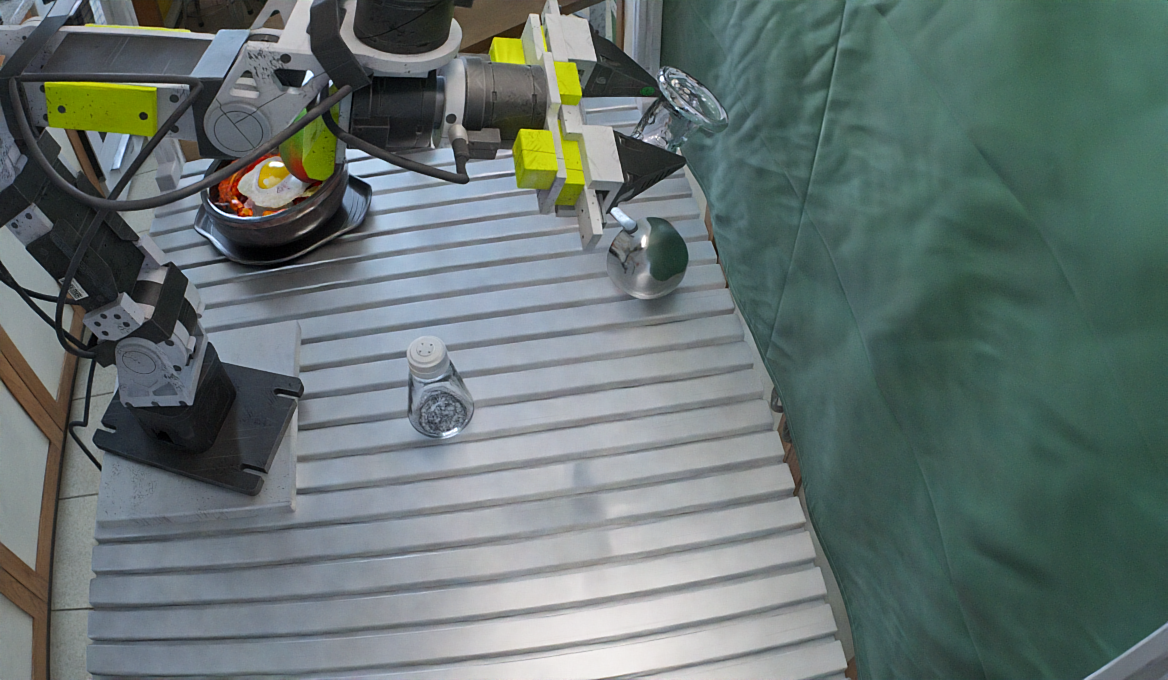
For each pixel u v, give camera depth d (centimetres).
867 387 56.6
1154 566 26.6
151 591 67.4
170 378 65.3
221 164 92.8
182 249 94.8
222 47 45.7
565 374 81.7
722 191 85.9
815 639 66.0
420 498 73.8
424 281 89.3
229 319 86.8
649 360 82.5
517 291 88.1
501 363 82.6
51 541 163.1
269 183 90.3
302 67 43.0
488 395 80.3
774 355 78.7
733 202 82.2
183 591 67.6
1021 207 35.4
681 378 82.3
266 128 45.8
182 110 43.1
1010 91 33.7
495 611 67.3
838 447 63.4
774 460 76.3
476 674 63.9
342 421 79.3
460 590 68.5
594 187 49.8
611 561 70.8
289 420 76.4
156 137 43.0
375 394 80.6
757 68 68.1
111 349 62.2
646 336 84.3
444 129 49.2
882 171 50.0
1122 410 28.7
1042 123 32.1
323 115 47.1
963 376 43.9
